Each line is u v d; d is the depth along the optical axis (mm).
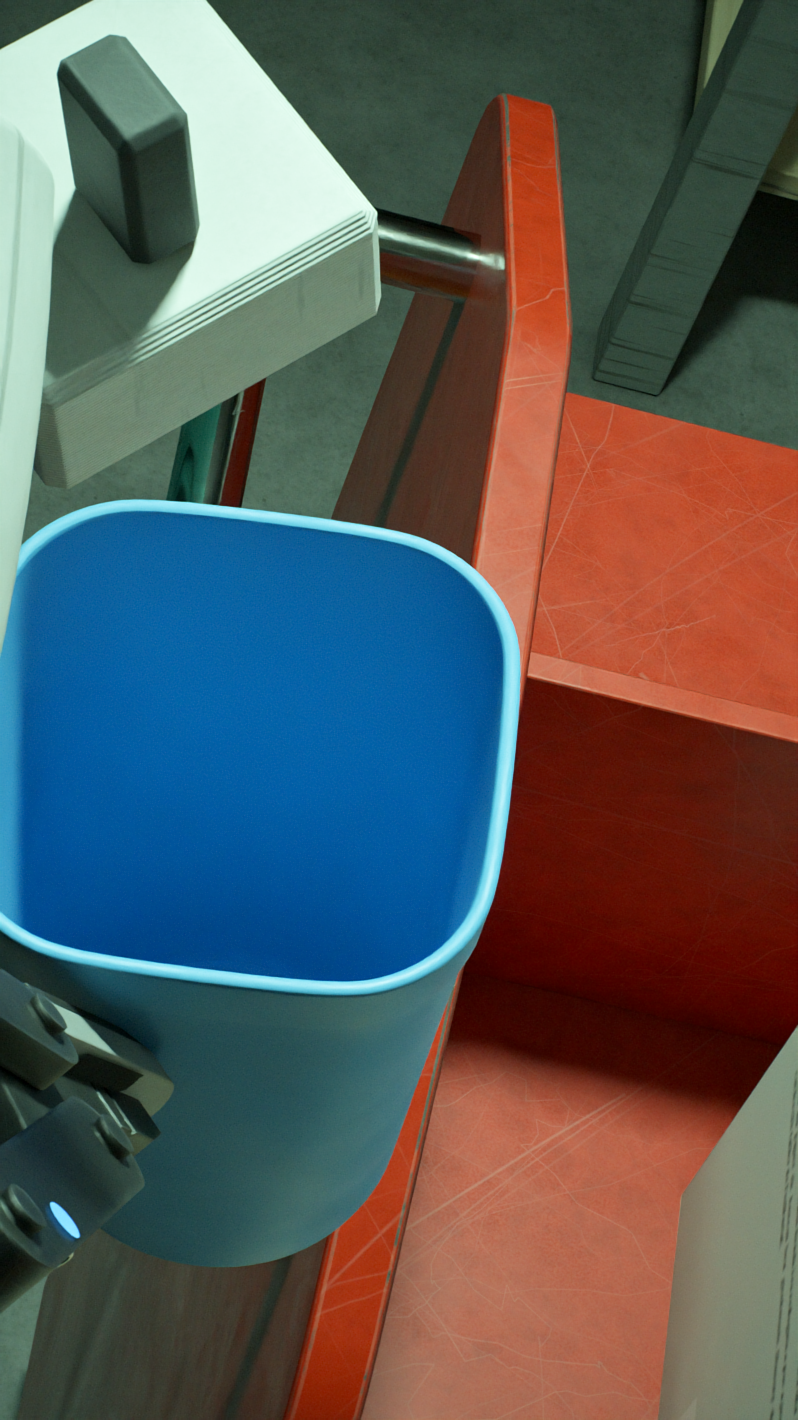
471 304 956
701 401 2173
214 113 346
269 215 340
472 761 472
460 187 1050
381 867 509
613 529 1105
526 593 837
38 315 263
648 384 2159
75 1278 1517
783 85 1948
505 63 2274
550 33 2295
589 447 1119
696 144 1995
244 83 347
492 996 1015
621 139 2263
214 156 343
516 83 2268
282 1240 507
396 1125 494
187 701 492
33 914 497
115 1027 443
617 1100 1007
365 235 341
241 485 918
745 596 1103
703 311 2208
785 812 933
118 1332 1262
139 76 325
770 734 907
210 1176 483
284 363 349
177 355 338
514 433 859
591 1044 1014
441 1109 994
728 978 1001
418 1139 813
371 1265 810
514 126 987
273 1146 473
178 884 525
